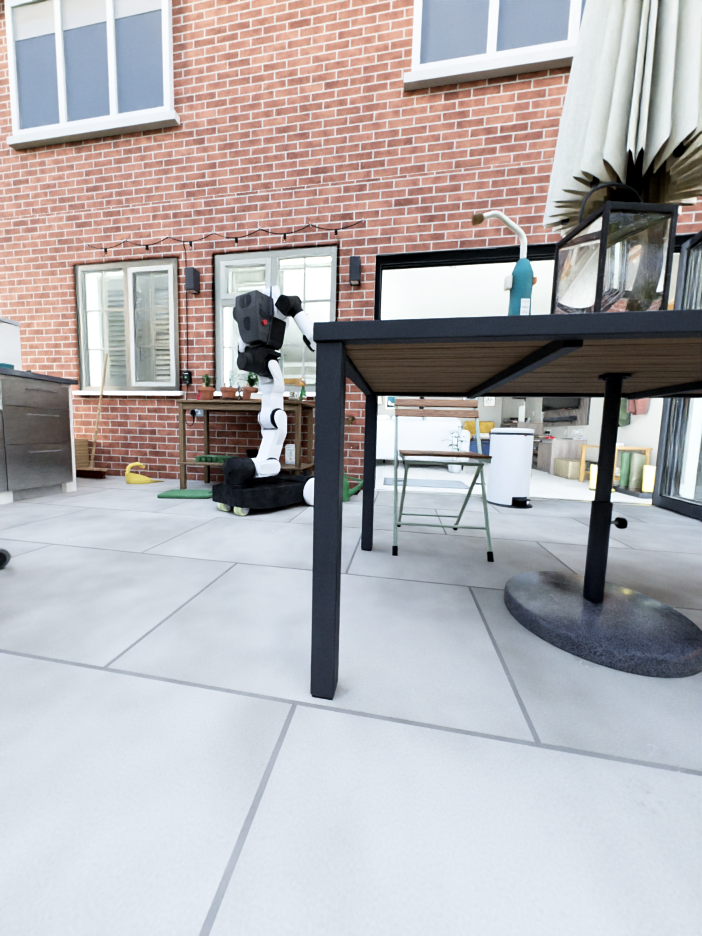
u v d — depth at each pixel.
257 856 0.410
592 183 0.805
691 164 0.761
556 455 4.576
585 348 0.643
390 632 0.877
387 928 0.353
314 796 0.479
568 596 0.968
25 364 3.561
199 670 0.722
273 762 0.528
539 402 6.110
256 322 2.026
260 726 0.590
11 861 0.399
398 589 1.120
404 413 1.684
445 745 0.563
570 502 2.698
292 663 0.751
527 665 0.764
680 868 0.409
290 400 2.664
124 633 0.844
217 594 1.055
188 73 2.981
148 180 3.135
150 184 3.135
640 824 0.455
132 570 1.214
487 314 5.135
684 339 0.569
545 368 0.840
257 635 0.850
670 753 0.559
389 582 1.170
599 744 0.572
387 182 2.764
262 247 2.997
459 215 2.689
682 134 0.691
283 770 0.514
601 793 0.493
